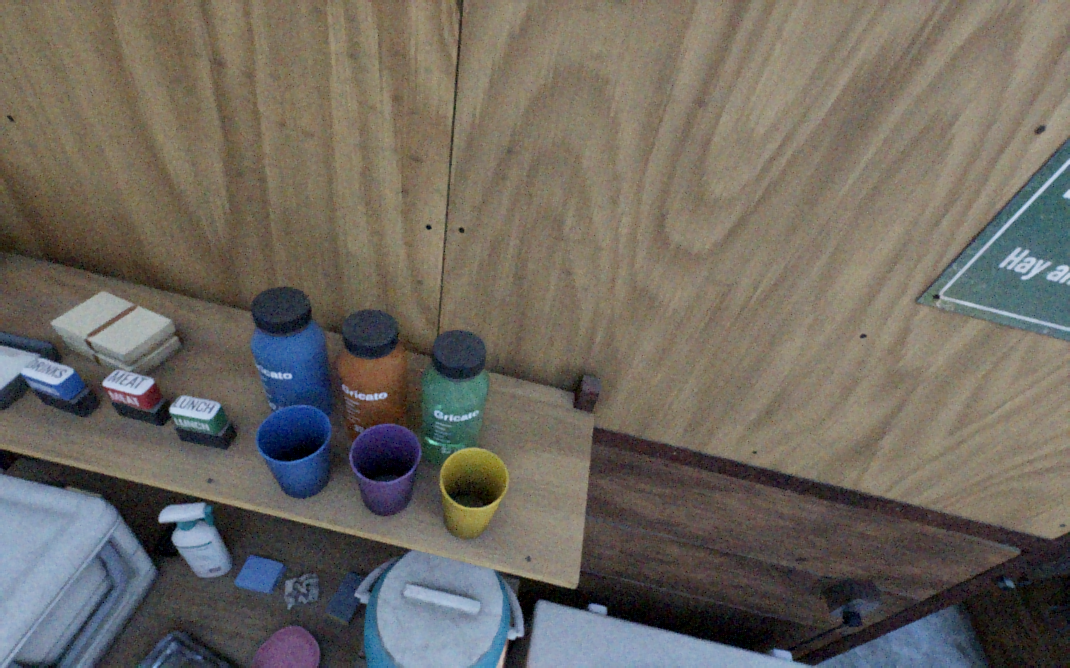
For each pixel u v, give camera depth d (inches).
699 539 45.47
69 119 26.57
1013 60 18.45
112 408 27.22
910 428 31.89
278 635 44.88
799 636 56.60
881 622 50.60
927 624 91.77
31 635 34.20
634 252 26.48
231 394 29.14
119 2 22.16
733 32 19.25
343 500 26.00
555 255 27.40
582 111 22.10
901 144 20.94
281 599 48.50
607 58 20.54
